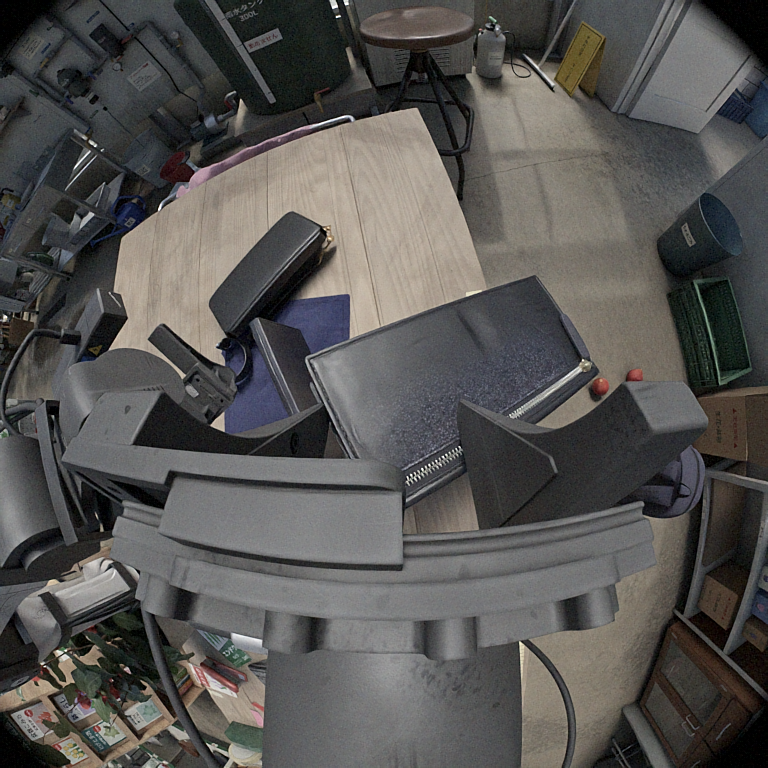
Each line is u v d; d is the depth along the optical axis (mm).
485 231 1101
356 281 391
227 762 1000
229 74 797
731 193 501
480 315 180
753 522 587
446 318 174
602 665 860
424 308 374
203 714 1295
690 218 653
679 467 569
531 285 200
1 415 91
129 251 498
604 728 754
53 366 1697
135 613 282
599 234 1004
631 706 723
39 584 78
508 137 1091
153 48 636
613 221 988
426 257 376
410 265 379
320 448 138
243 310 367
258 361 411
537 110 1062
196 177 482
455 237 370
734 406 613
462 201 1123
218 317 384
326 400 147
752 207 422
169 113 1230
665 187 913
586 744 755
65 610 147
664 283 932
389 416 149
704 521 735
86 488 103
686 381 898
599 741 733
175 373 155
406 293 379
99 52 453
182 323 446
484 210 1104
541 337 183
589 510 59
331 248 401
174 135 1418
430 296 373
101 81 642
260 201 431
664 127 883
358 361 156
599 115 986
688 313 822
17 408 95
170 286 458
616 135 969
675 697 452
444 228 373
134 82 790
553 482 61
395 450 144
